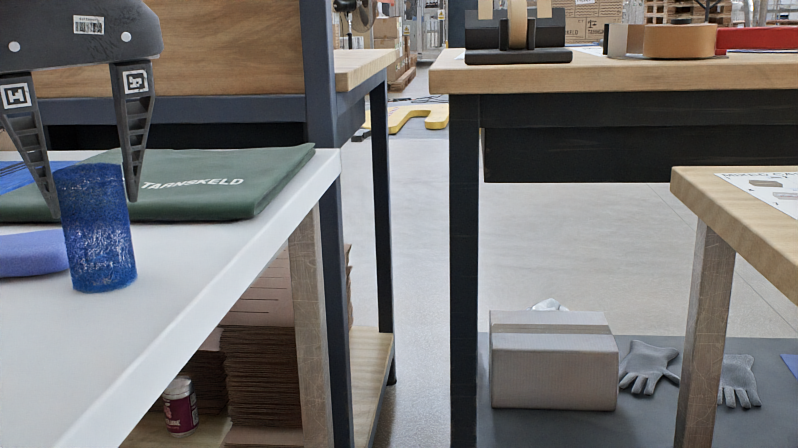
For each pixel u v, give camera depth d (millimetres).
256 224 637
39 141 432
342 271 1116
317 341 1009
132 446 1395
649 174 1157
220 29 1033
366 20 7504
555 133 1153
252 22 1025
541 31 1169
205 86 1061
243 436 1385
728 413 1413
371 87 1432
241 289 563
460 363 1241
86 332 426
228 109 1042
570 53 1077
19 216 647
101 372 376
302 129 1216
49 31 395
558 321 1529
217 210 634
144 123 464
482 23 1181
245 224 638
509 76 1053
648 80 1034
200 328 477
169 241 596
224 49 1041
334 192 1064
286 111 1033
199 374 1511
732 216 697
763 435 1338
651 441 1330
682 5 8770
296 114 1033
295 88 1048
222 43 1039
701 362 915
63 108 1068
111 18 410
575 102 1098
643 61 1083
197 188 715
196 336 471
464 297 1202
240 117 1043
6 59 390
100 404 349
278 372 1382
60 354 398
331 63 1021
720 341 903
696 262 899
